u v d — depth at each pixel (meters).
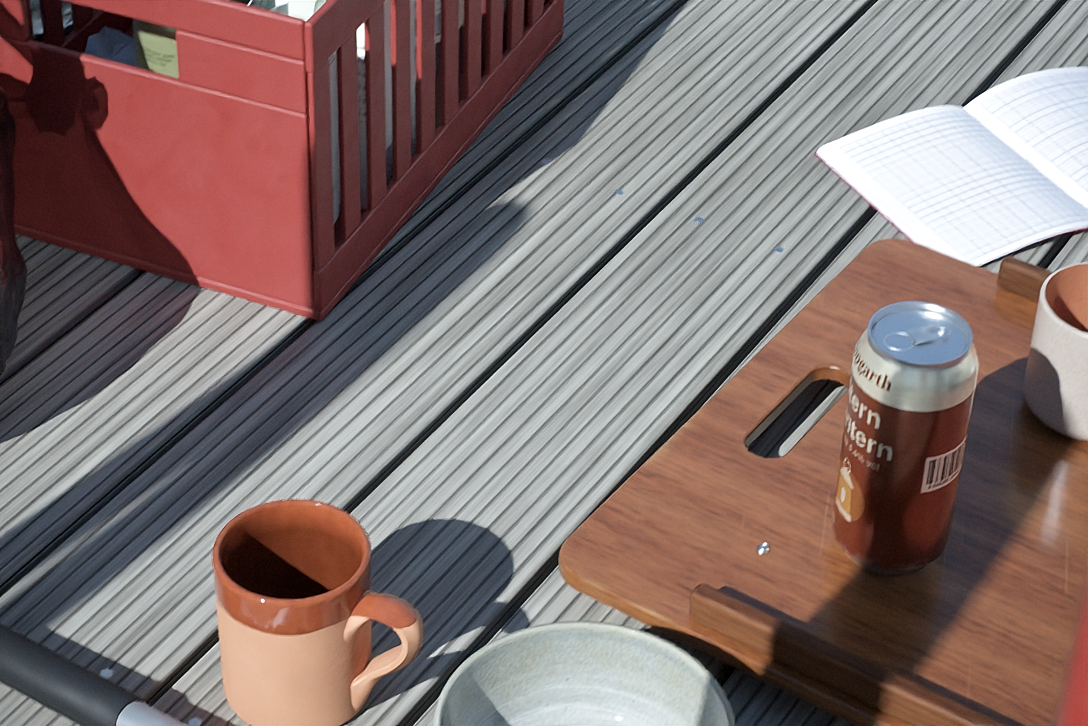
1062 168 1.757
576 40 1.892
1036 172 1.755
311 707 1.301
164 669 1.354
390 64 1.646
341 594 1.262
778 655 1.316
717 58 1.878
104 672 1.351
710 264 1.666
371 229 1.639
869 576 1.376
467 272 1.652
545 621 1.392
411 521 1.454
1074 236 1.704
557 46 1.884
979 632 1.343
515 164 1.756
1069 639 1.341
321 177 1.543
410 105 1.647
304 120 1.512
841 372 1.524
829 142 1.788
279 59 1.492
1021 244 1.677
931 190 1.729
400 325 1.604
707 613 1.332
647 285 1.645
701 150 1.777
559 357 1.581
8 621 1.380
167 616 1.387
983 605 1.360
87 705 1.293
